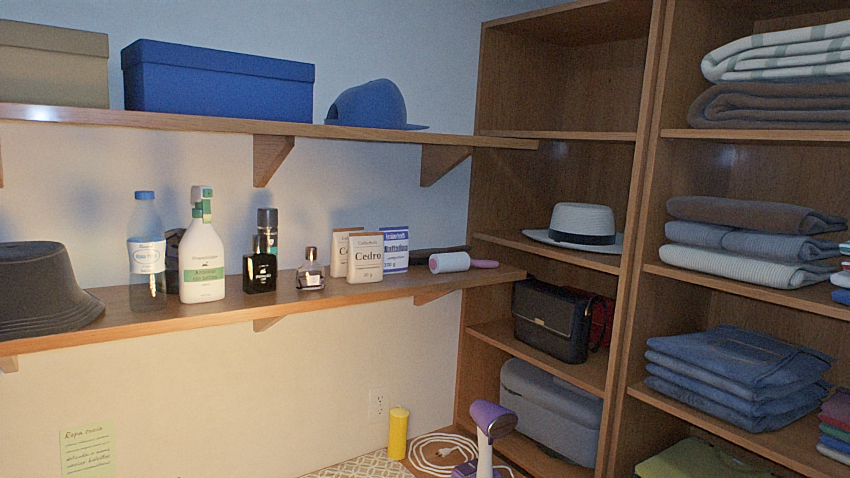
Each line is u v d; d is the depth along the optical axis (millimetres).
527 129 1730
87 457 1149
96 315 916
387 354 1581
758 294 1024
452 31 1516
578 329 1431
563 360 1460
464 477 1402
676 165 1229
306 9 1260
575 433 1432
